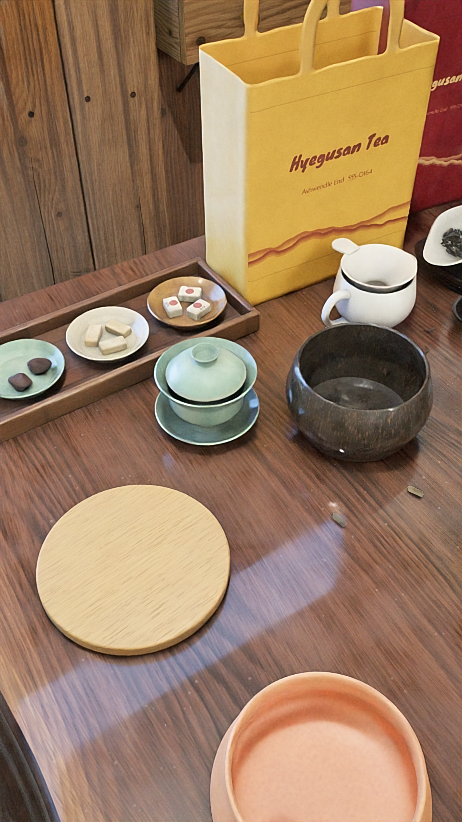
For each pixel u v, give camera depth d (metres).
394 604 0.625
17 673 0.588
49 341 0.838
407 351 0.750
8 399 0.778
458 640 0.603
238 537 0.671
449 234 0.924
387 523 0.680
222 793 0.479
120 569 0.633
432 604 0.625
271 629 0.611
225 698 0.573
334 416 0.681
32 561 0.656
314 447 0.740
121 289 0.871
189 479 0.715
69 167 1.563
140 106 1.543
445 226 0.922
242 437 0.750
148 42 1.467
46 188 1.570
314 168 0.802
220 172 0.821
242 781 0.522
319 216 0.849
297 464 0.726
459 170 1.001
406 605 0.625
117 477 0.717
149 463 0.728
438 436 0.749
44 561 0.638
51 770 0.539
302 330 0.858
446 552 0.659
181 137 1.832
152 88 1.530
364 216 0.882
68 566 0.635
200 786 0.531
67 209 1.621
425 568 0.648
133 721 0.562
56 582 0.625
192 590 0.619
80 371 0.805
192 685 0.580
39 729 0.559
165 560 0.638
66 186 1.587
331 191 0.834
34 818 0.537
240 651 0.599
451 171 0.996
